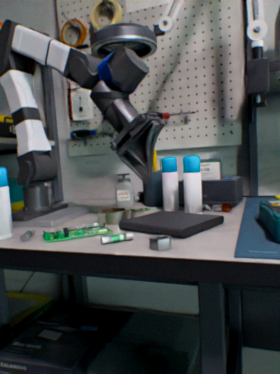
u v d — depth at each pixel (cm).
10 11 117.2
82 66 58.9
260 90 65.4
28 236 54.7
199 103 95.3
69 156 116.2
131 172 108.3
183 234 49.7
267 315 94.9
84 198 116.2
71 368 64.1
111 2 96.8
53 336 76.6
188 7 92.9
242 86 92.3
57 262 47.7
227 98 92.3
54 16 111.0
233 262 38.3
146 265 42.5
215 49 91.8
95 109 107.8
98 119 107.9
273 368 99.6
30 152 71.2
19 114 72.9
